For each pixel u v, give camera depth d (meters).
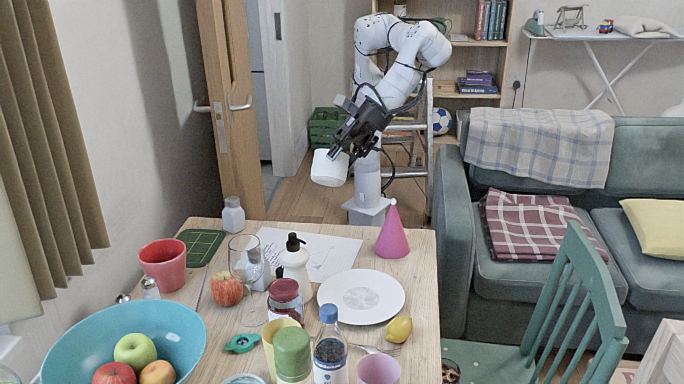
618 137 2.080
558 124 2.076
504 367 1.396
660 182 2.107
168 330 1.049
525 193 2.334
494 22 3.392
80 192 1.122
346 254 1.358
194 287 1.250
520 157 2.108
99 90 1.305
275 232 1.460
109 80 1.346
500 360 1.418
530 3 3.537
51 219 1.043
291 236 1.115
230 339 1.092
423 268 1.299
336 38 3.822
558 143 2.072
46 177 0.998
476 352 1.446
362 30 1.373
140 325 1.054
